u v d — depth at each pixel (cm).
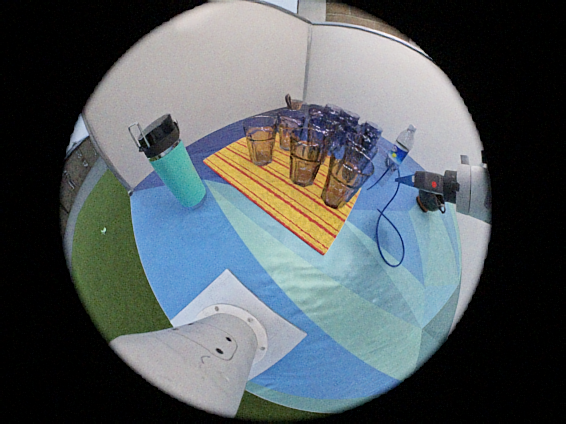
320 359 11.3
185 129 40.2
